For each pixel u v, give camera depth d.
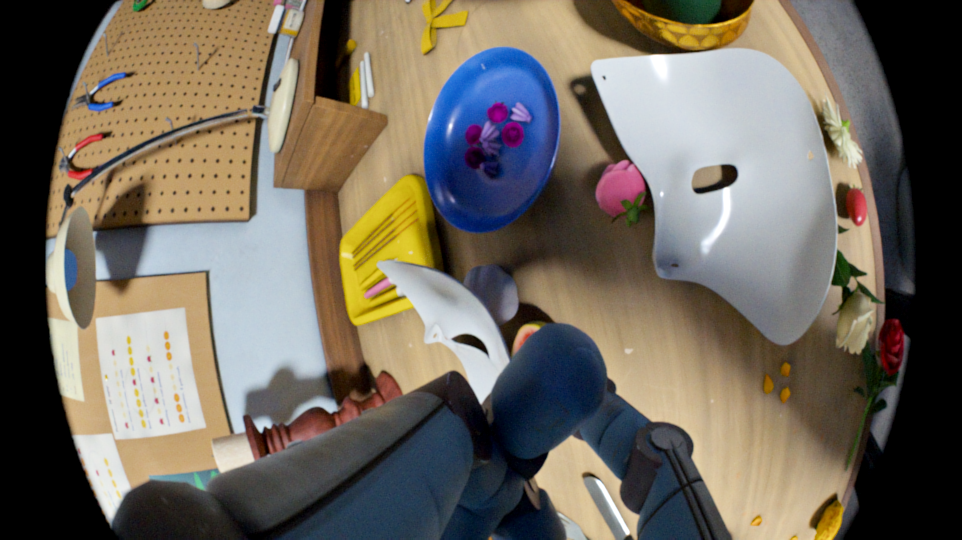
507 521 0.056
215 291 0.277
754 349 0.118
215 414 0.222
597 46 0.180
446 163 0.266
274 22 0.293
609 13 0.168
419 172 0.321
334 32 0.547
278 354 0.338
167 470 0.118
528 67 0.197
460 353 0.273
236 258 0.317
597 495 0.187
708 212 0.132
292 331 0.367
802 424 0.077
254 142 0.368
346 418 0.315
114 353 0.093
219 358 0.259
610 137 0.184
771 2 0.066
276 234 0.382
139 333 0.146
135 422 0.097
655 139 0.149
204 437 0.195
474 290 0.213
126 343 0.120
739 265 0.121
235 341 0.287
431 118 0.250
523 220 0.236
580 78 0.194
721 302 0.137
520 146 0.224
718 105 0.116
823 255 0.059
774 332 0.090
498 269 0.221
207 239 0.279
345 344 0.420
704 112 0.127
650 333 0.172
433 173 0.259
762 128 0.092
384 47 0.379
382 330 0.391
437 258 0.283
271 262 0.365
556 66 0.206
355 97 0.437
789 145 0.075
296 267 0.399
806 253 0.073
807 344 0.085
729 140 0.118
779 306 0.090
